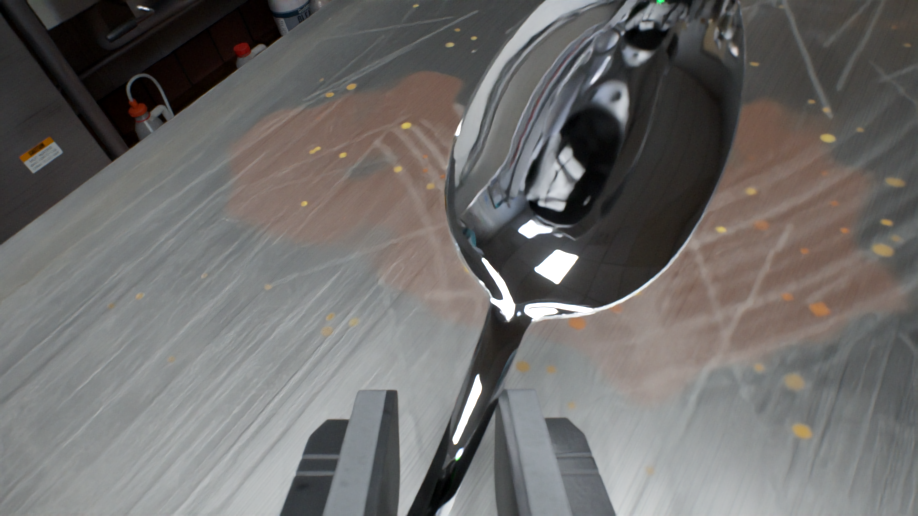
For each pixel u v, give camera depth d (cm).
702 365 21.1
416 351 23.5
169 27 213.0
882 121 27.3
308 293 26.5
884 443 18.4
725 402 20.1
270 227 29.8
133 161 35.8
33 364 26.5
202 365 24.9
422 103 34.5
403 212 28.8
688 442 19.4
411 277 26.1
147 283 28.7
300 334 25.1
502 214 11.6
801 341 21.0
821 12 33.7
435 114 33.6
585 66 10.7
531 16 9.9
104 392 24.9
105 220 32.5
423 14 41.5
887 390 19.4
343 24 42.6
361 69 38.1
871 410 19.1
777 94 29.8
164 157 35.5
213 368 24.7
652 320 22.6
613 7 10.2
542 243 11.7
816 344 20.9
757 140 27.9
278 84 38.7
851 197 24.8
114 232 31.7
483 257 11.4
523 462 8.5
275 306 26.3
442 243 27.1
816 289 22.3
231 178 33.0
